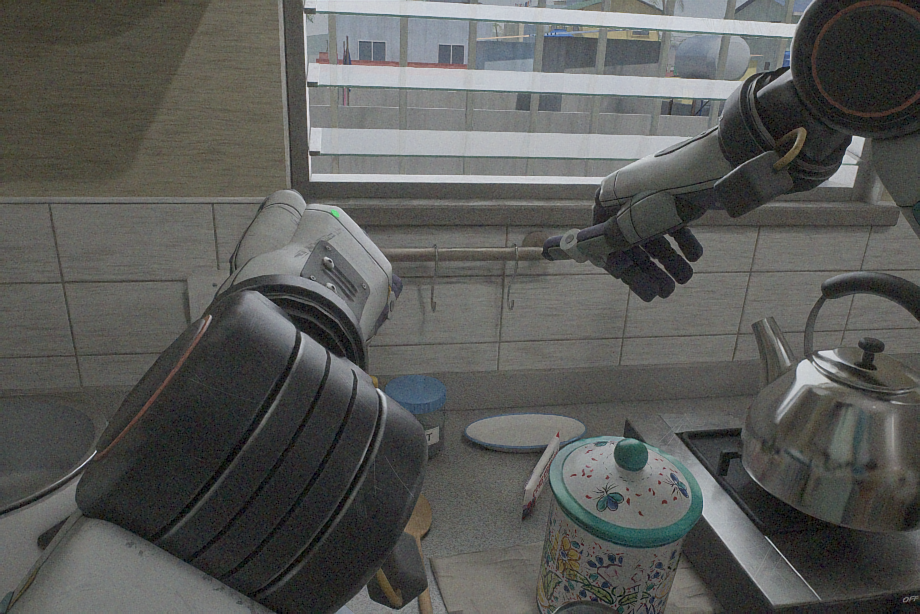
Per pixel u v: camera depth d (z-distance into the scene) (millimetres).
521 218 927
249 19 801
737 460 795
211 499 153
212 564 162
